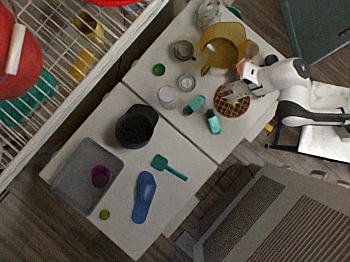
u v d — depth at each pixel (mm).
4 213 2541
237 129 1661
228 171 2520
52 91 1065
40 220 2534
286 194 1283
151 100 1674
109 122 1674
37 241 2529
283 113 1067
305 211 1033
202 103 1637
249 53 1649
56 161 1673
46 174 1671
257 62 1671
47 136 1148
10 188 2546
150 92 1675
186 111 1628
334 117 1041
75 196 1662
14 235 2534
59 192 1639
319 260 787
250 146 2523
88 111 2337
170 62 1679
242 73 1098
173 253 2508
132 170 1664
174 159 1662
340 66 2531
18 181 2547
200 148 1667
